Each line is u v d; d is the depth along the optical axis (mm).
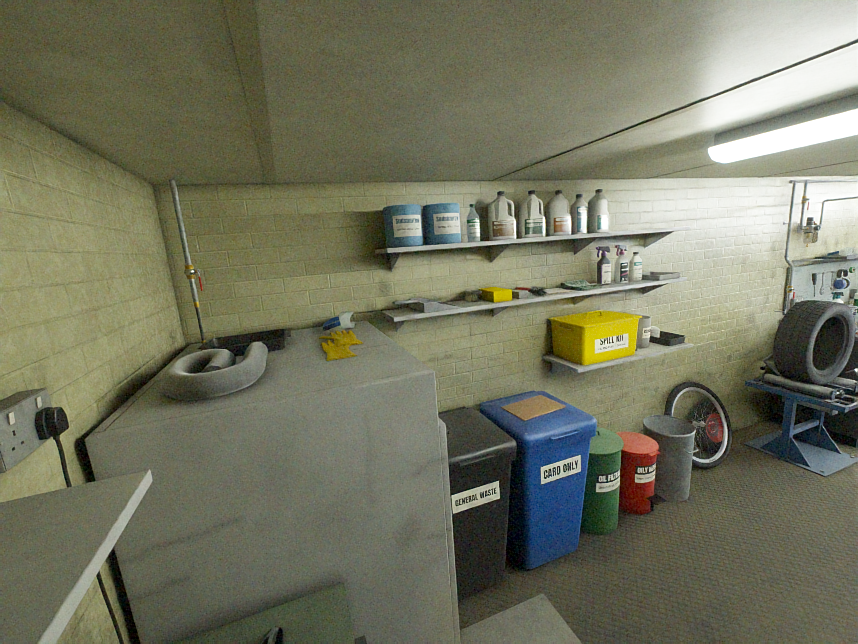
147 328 1332
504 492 1873
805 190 3104
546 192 2299
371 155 1394
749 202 2955
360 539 1104
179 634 966
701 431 3004
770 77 922
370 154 1379
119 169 1290
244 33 584
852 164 2624
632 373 2807
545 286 2408
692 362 3024
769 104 1146
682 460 2477
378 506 1107
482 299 2173
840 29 720
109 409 996
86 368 917
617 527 2366
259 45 627
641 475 2391
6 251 708
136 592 914
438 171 1782
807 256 3334
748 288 3120
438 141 1276
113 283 1123
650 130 1340
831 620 1725
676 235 2737
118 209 1235
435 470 1156
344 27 595
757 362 3327
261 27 579
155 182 1567
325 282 1929
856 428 2967
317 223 1870
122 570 896
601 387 2720
